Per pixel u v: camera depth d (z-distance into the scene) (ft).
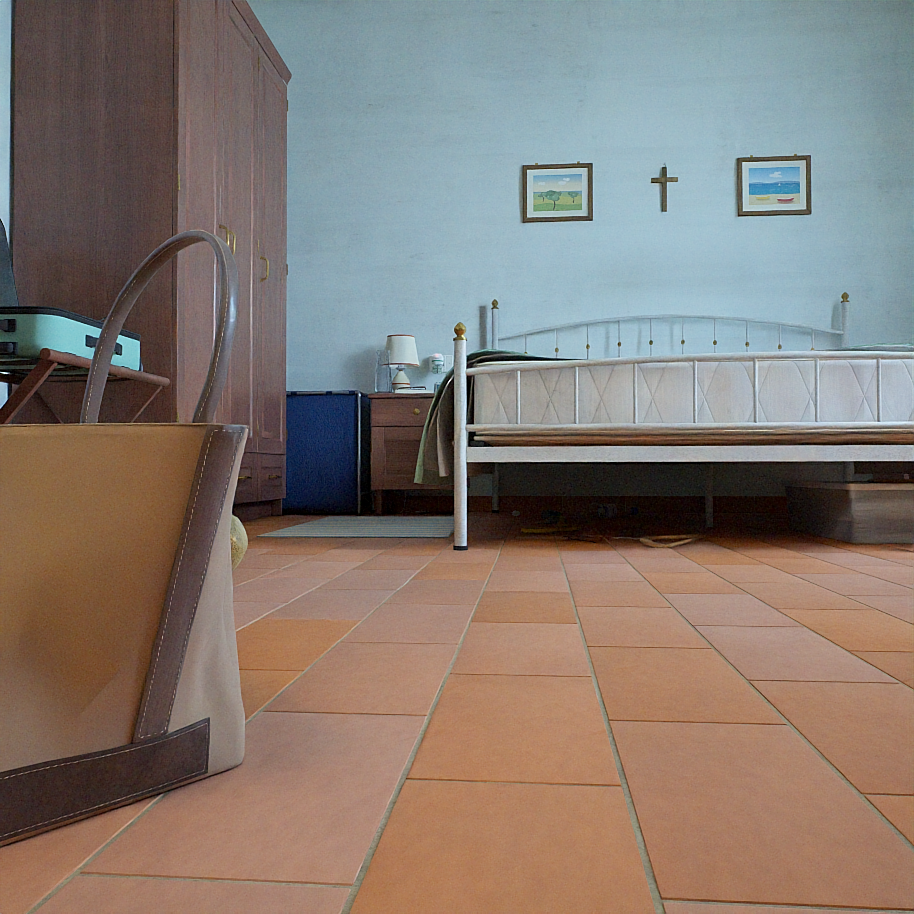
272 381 12.177
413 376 13.995
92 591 1.577
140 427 1.549
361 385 14.073
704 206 13.611
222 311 2.163
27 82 9.144
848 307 13.177
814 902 1.356
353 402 12.889
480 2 14.017
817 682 2.751
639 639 3.450
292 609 4.205
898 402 7.066
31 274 9.095
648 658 3.103
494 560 6.469
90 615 1.584
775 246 13.494
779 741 2.154
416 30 14.108
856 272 13.370
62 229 9.073
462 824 1.653
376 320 14.072
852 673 2.870
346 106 14.193
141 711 1.669
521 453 7.269
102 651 1.602
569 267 13.792
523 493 13.787
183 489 1.579
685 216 13.636
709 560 6.436
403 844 1.566
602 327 13.723
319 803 1.759
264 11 14.360
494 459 7.290
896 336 13.294
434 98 14.057
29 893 1.387
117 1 9.068
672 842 1.572
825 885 1.409
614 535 8.894
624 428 7.172
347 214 14.154
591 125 13.806
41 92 9.127
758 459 7.084
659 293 13.649
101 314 9.013
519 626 3.740
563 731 2.240
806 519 9.156
